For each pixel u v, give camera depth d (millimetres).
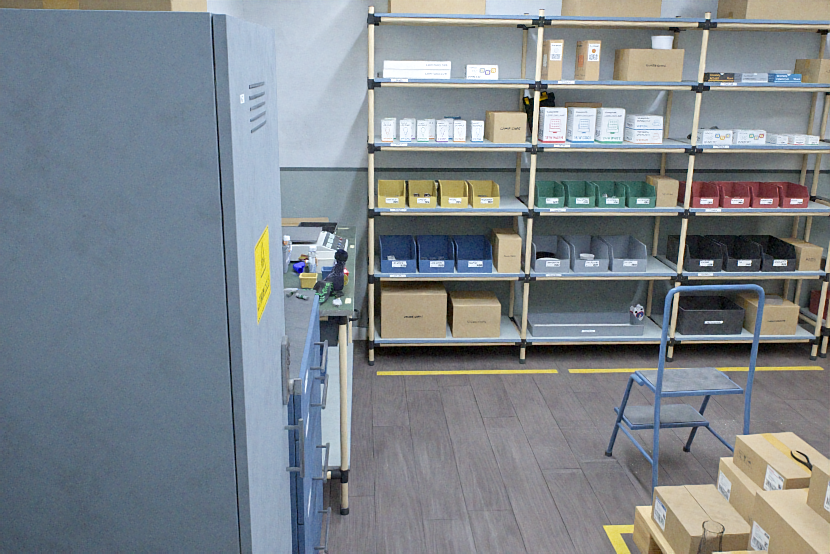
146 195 1103
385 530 2952
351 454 3515
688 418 3376
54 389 1173
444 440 3655
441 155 4672
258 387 1354
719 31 4574
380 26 4449
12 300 1132
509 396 4143
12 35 1034
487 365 4559
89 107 1065
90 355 1162
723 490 2813
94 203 1101
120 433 1199
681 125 4713
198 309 1153
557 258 4743
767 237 4827
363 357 4655
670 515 2638
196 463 1221
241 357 1180
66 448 1201
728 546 2509
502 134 4244
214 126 1082
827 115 4707
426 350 4781
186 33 1047
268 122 1514
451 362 4597
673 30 4522
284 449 1798
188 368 1177
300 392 1781
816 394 4221
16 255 1114
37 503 1223
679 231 4895
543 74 4291
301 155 4621
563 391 4215
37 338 1150
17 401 1175
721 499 2695
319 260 3252
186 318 1156
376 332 4616
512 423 3836
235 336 1170
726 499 2790
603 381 4354
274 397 1599
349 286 3088
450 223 4790
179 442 1210
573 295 4968
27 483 1213
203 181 1102
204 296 1148
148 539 1252
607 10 4081
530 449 3582
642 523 2819
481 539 2905
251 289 1273
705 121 4715
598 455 3536
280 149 4604
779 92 4695
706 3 4526
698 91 4217
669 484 3301
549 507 3119
